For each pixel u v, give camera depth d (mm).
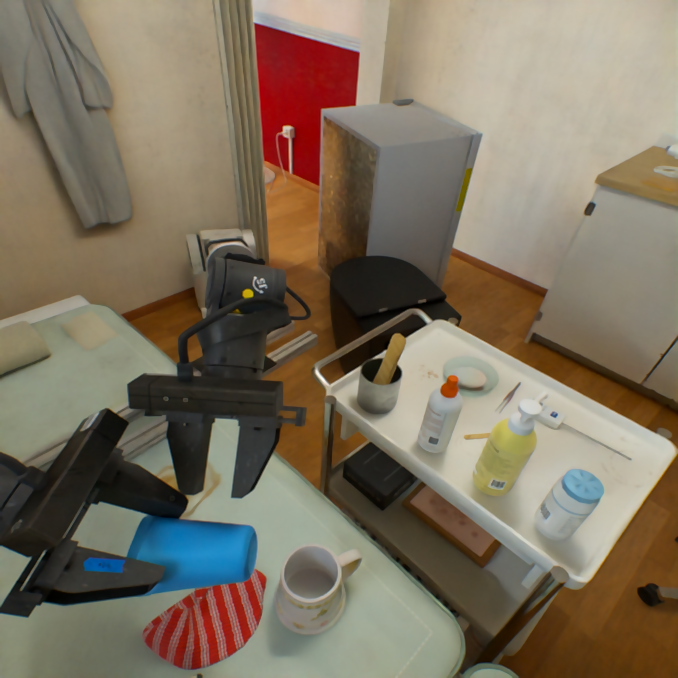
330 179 2202
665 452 847
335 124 2016
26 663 685
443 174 1993
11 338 1035
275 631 717
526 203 2404
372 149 1829
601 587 1451
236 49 1907
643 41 1836
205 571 440
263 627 719
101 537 808
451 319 1059
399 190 1945
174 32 1739
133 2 1618
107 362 1110
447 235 2254
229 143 2104
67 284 1960
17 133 1591
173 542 448
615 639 1354
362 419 835
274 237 2898
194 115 1935
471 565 998
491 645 865
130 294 2178
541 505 715
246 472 466
